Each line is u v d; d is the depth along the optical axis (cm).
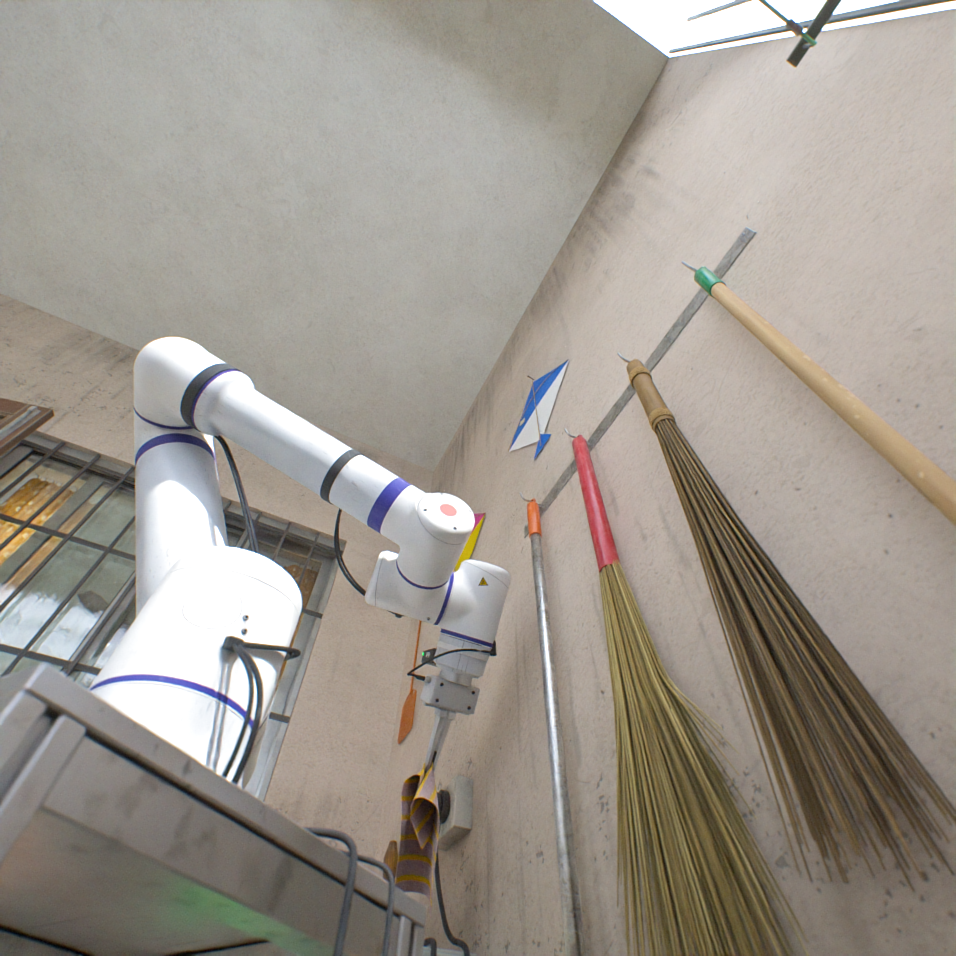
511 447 162.5
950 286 52.6
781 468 63.1
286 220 201.1
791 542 57.8
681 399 88.4
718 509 64.8
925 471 43.1
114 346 225.0
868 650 46.3
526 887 75.7
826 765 45.7
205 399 91.2
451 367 236.1
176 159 189.4
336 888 40.4
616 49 172.5
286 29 169.1
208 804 33.7
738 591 54.1
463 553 164.5
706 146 119.1
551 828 75.7
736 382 77.0
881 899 38.7
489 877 85.0
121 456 186.1
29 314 215.1
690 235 109.1
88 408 194.6
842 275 66.3
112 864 29.5
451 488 217.0
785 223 81.2
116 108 180.7
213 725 47.2
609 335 127.6
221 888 32.3
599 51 172.8
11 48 171.3
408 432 255.2
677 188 124.8
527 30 169.6
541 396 154.1
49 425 181.4
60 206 197.8
